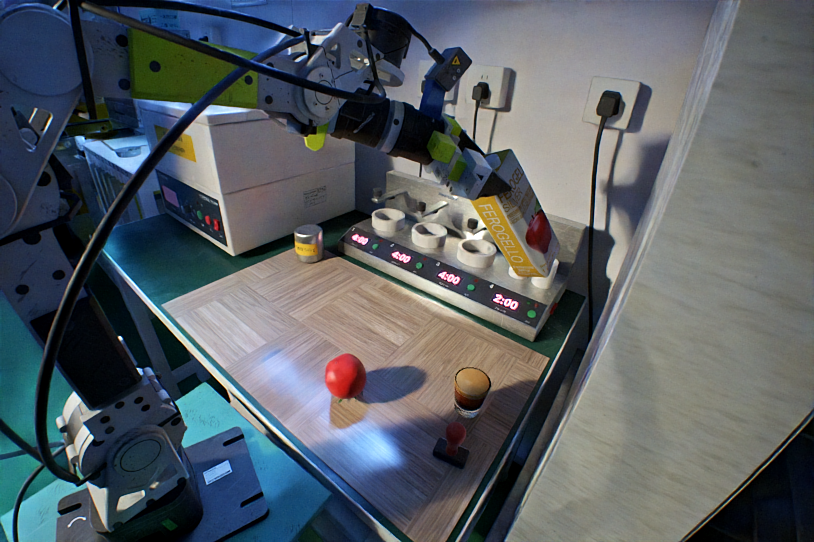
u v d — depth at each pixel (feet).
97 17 5.872
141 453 0.889
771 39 0.437
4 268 0.573
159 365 3.754
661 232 0.623
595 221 2.539
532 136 2.590
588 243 2.628
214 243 2.836
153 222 3.258
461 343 2.082
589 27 2.111
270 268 2.666
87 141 5.403
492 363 1.954
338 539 1.761
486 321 2.289
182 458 1.117
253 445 1.429
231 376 1.765
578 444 0.914
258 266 2.680
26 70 0.489
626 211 2.385
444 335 2.135
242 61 0.555
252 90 0.818
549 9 2.204
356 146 3.702
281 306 2.277
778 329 0.556
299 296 2.384
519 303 2.198
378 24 1.118
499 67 2.415
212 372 1.838
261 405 1.631
